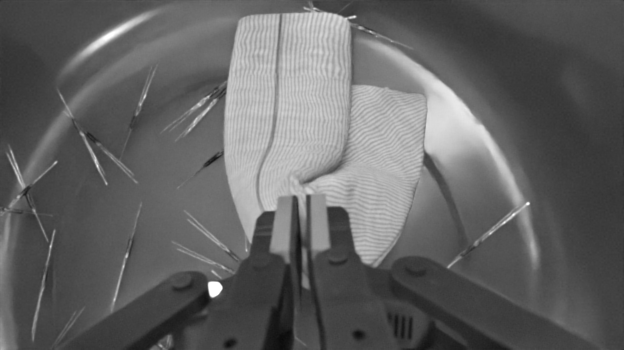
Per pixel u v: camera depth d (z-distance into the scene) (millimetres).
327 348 70
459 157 205
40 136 228
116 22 220
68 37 214
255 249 117
